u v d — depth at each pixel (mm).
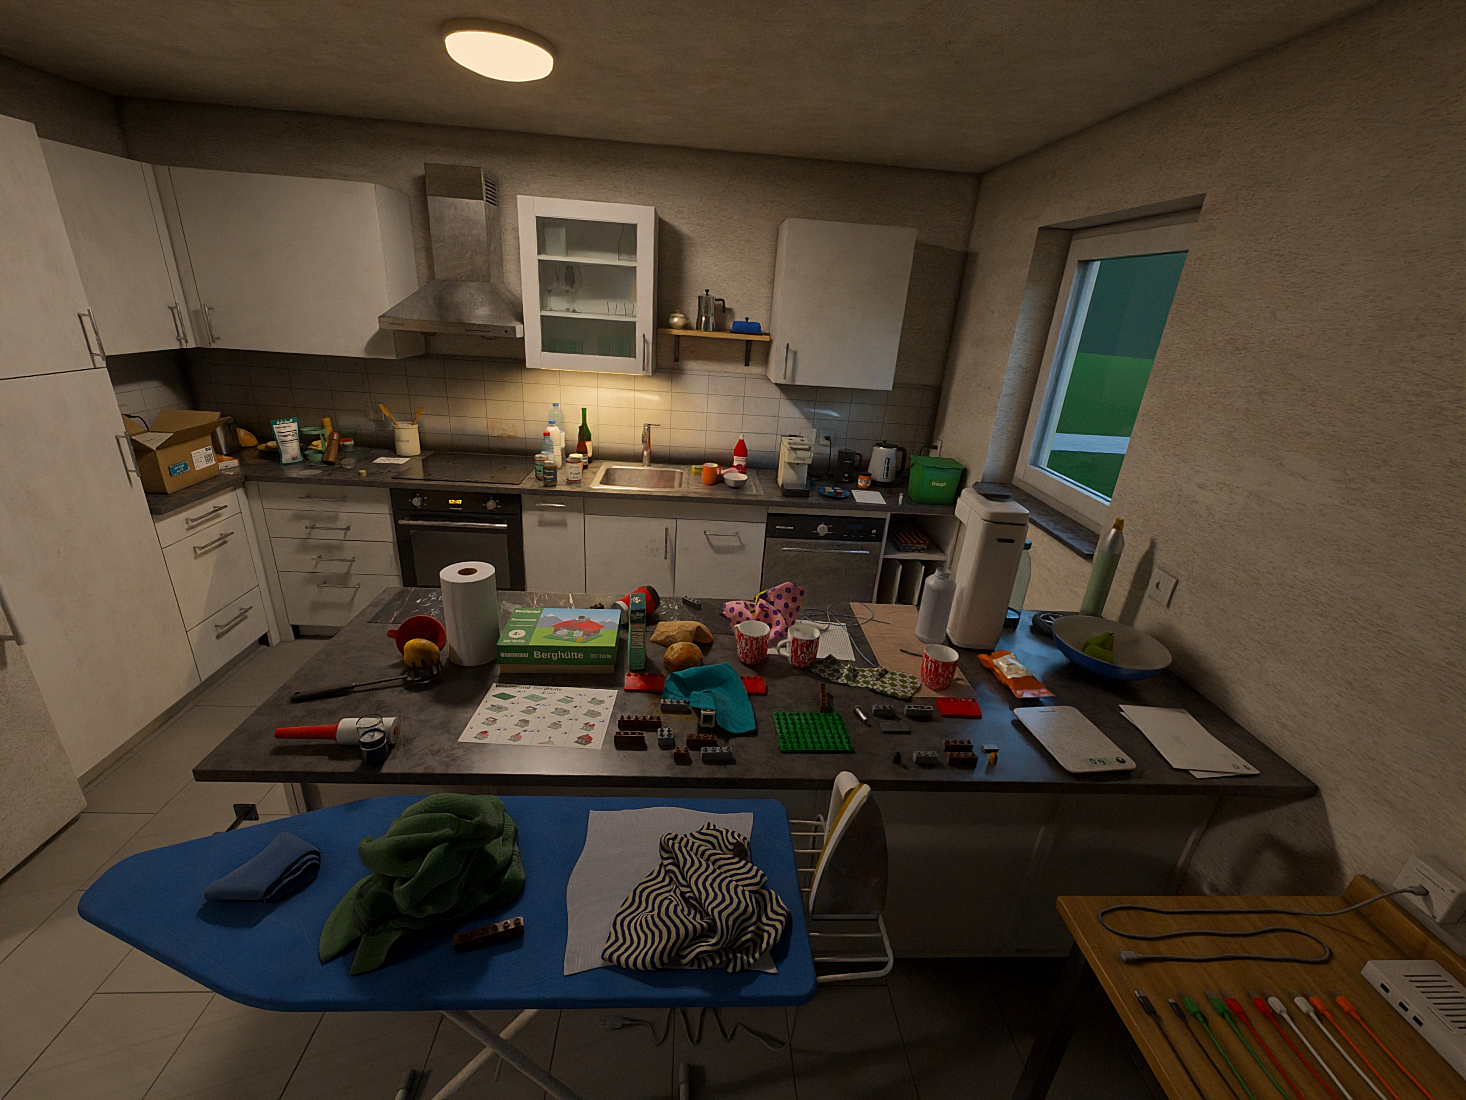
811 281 2888
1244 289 1570
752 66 1879
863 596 3261
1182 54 1587
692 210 3062
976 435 3004
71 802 2044
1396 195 1237
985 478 2932
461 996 846
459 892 944
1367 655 1253
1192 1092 903
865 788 914
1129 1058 1635
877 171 3041
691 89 2128
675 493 2998
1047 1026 1278
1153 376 1868
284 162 2898
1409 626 1183
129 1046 1510
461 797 979
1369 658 1250
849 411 3469
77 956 1694
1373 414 1261
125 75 2448
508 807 1156
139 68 2343
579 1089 1490
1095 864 1661
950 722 1457
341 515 2954
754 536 3107
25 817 1901
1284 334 1459
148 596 2387
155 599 2419
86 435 2114
